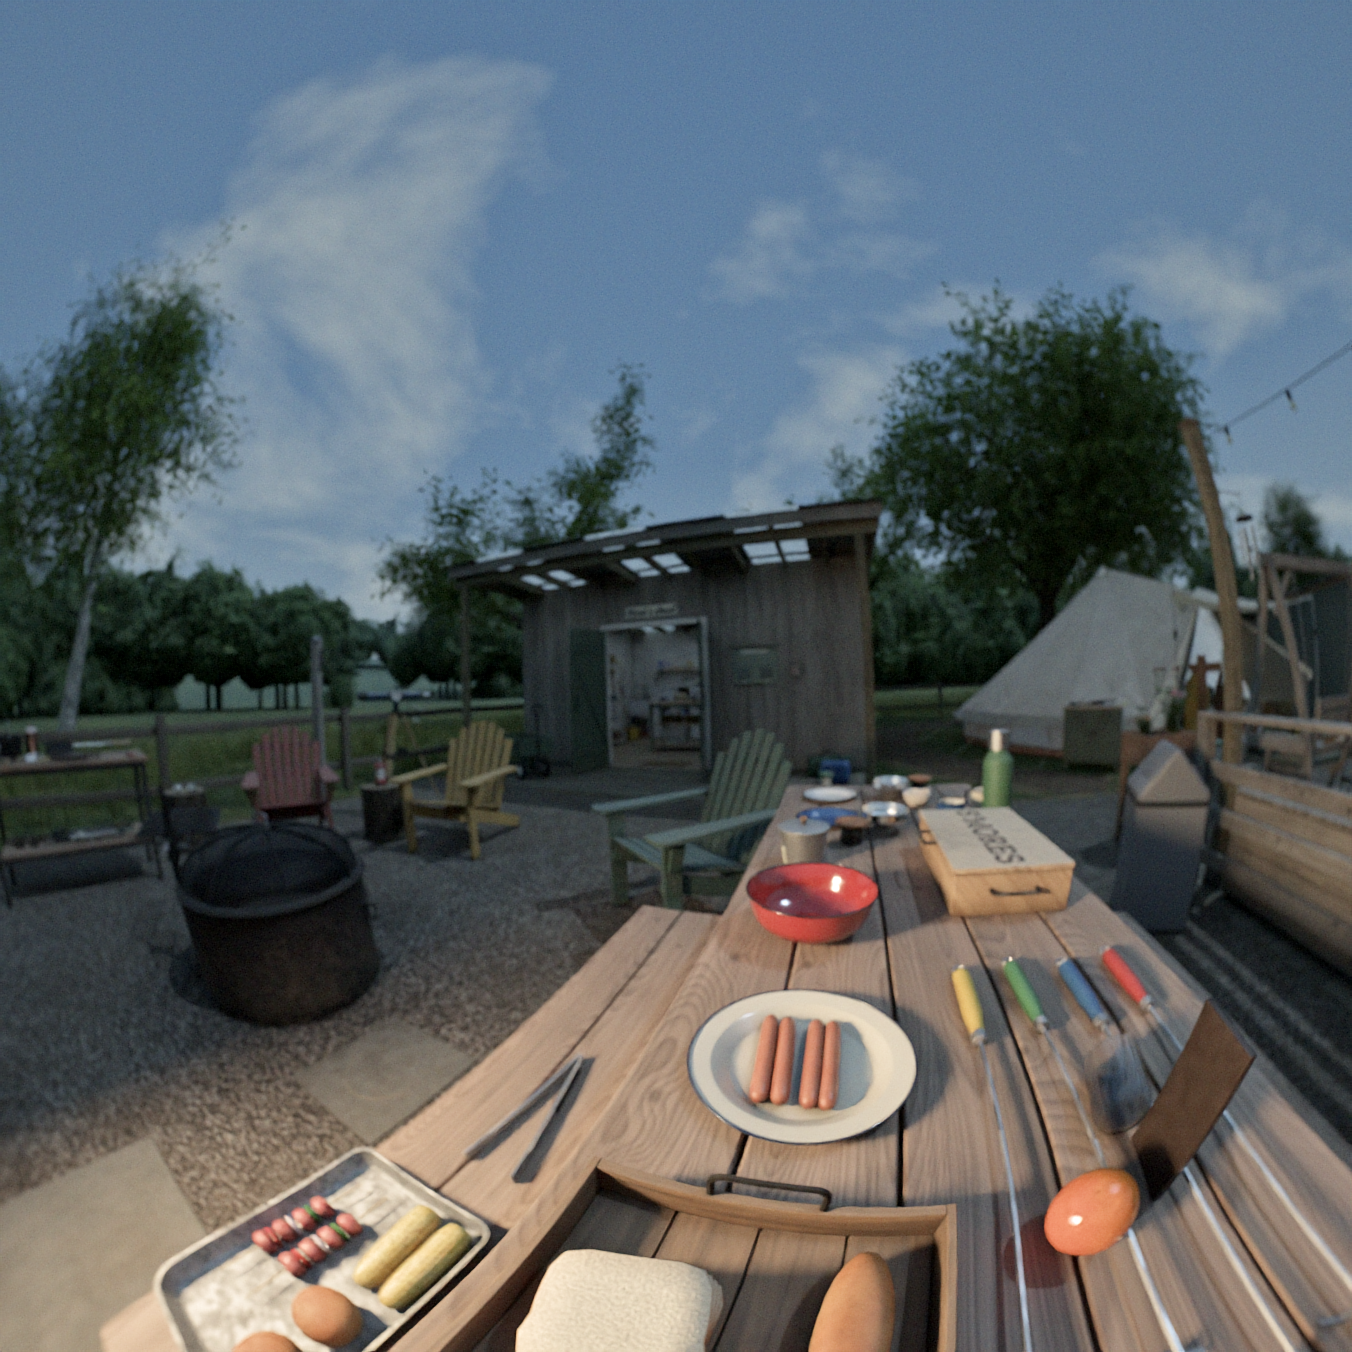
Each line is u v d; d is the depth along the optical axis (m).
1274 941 0.648
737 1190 0.257
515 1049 0.769
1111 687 4.791
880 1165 0.257
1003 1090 0.301
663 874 1.884
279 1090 0.765
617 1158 0.299
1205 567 29.889
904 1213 0.174
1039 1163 0.188
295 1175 0.490
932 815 1.026
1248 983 0.589
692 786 5.372
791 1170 0.273
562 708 7.183
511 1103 0.615
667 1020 0.522
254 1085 0.736
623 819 2.390
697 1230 0.210
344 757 4.971
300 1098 0.771
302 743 3.330
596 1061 0.750
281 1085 0.789
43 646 12.058
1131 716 4.269
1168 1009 0.285
